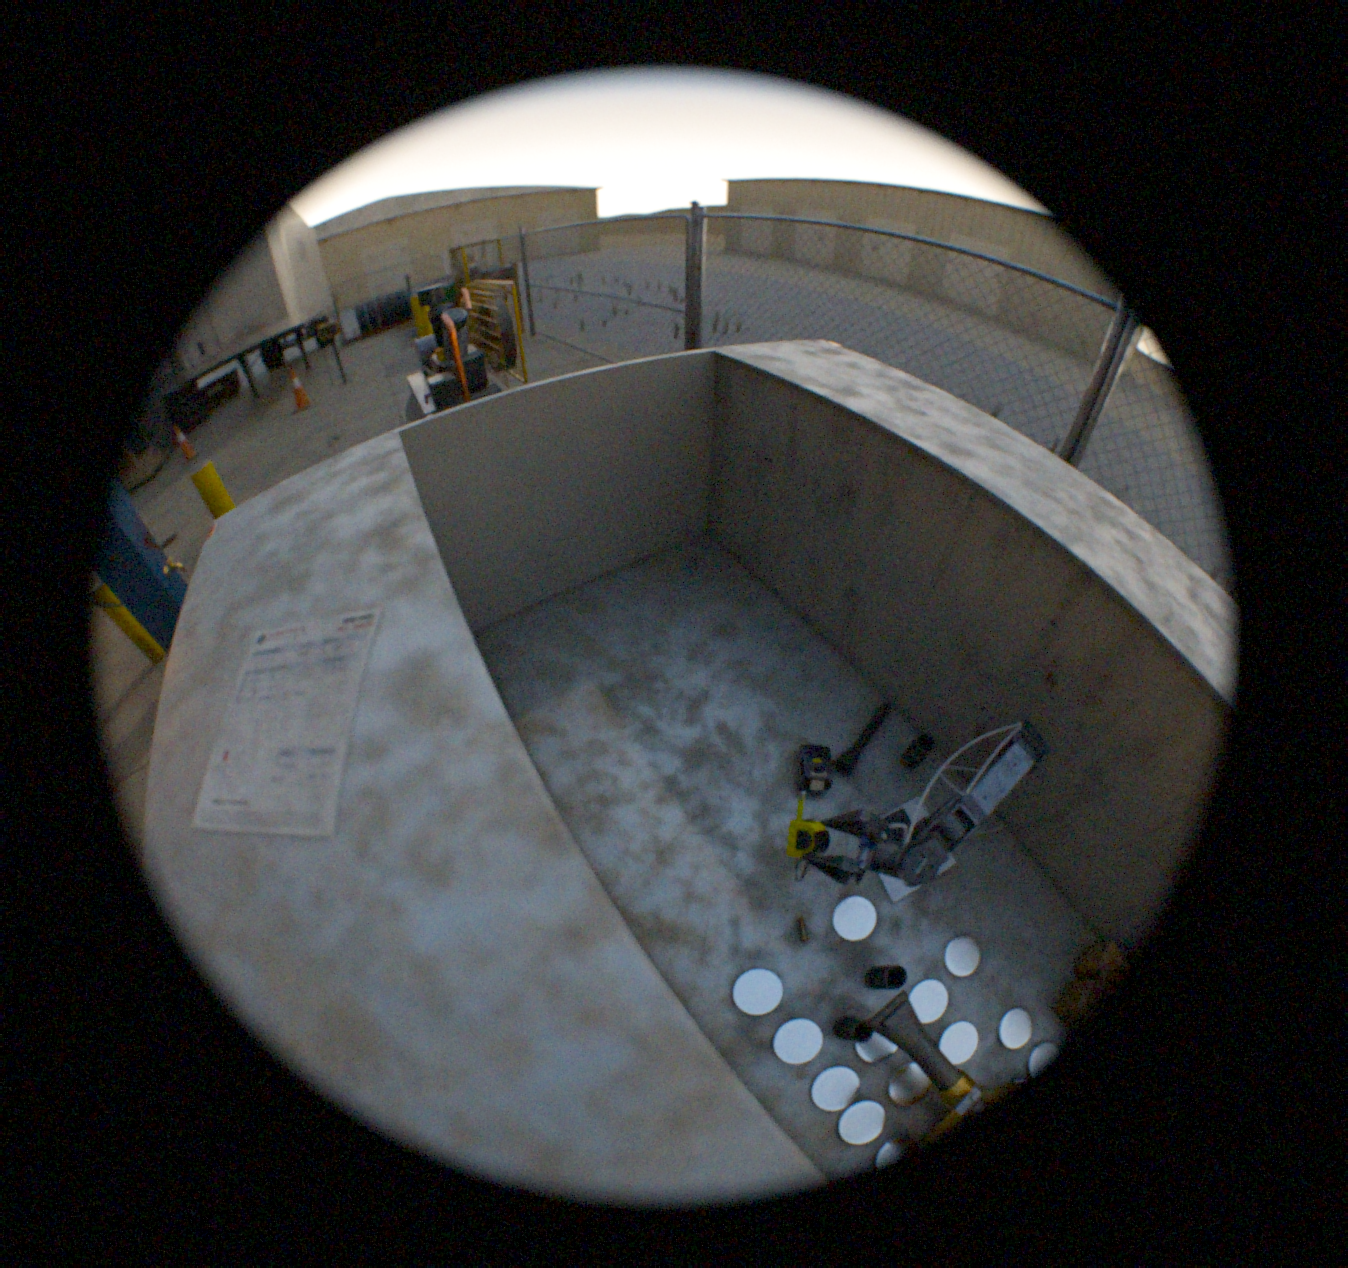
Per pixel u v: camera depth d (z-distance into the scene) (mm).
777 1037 661
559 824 336
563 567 1398
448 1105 184
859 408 875
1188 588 534
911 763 1029
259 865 282
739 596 1445
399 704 403
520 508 1172
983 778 655
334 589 514
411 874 300
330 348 9318
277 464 3923
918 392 1007
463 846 319
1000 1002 635
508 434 1008
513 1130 178
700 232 2649
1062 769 727
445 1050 213
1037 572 664
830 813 990
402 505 634
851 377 1030
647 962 269
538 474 1133
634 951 273
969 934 759
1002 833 907
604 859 933
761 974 754
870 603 1106
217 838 289
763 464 1226
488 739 383
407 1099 181
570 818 994
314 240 7619
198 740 357
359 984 235
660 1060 220
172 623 1711
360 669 428
